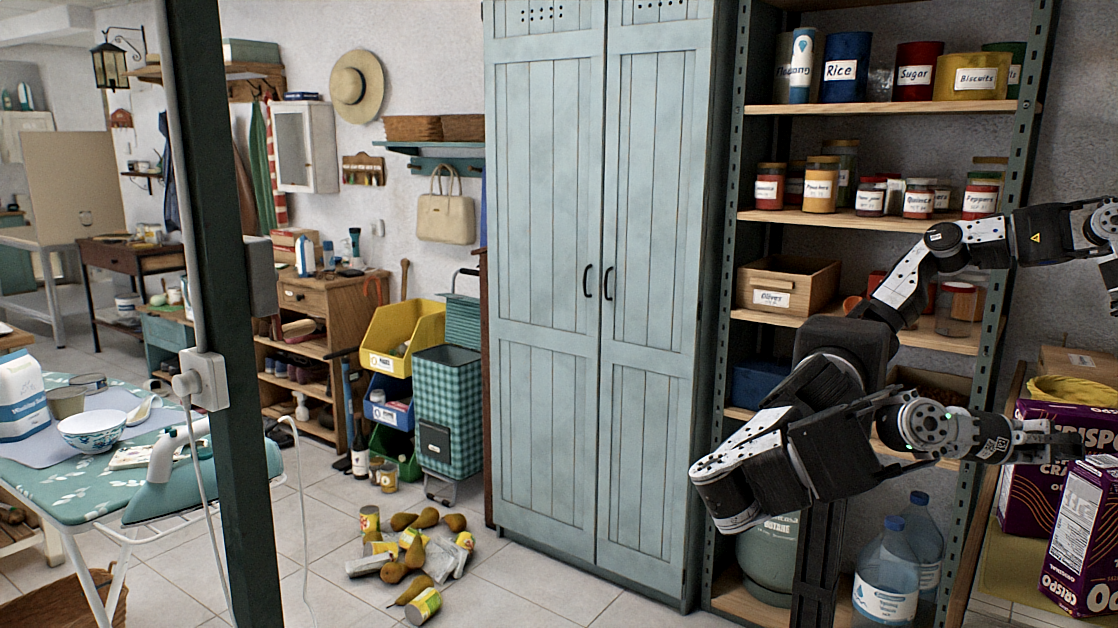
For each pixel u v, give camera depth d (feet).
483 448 9.192
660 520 7.446
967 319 6.370
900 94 6.262
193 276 3.493
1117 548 3.008
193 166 3.366
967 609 3.209
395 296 11.741
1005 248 3.697
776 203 6.581
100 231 17.270
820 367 3.087
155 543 8.958
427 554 8.401
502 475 8.708
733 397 7.088
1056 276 6.386
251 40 11.715
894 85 6.328
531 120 7.389
